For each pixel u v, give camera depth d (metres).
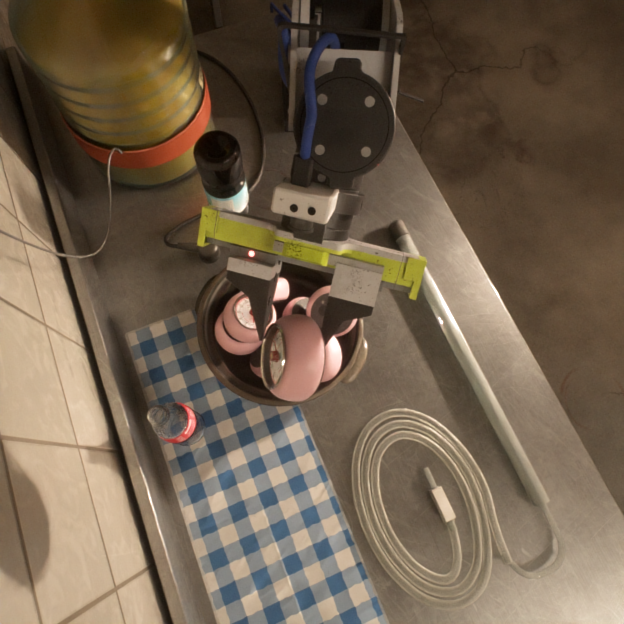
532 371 0.770
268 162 0.878
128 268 0.807
